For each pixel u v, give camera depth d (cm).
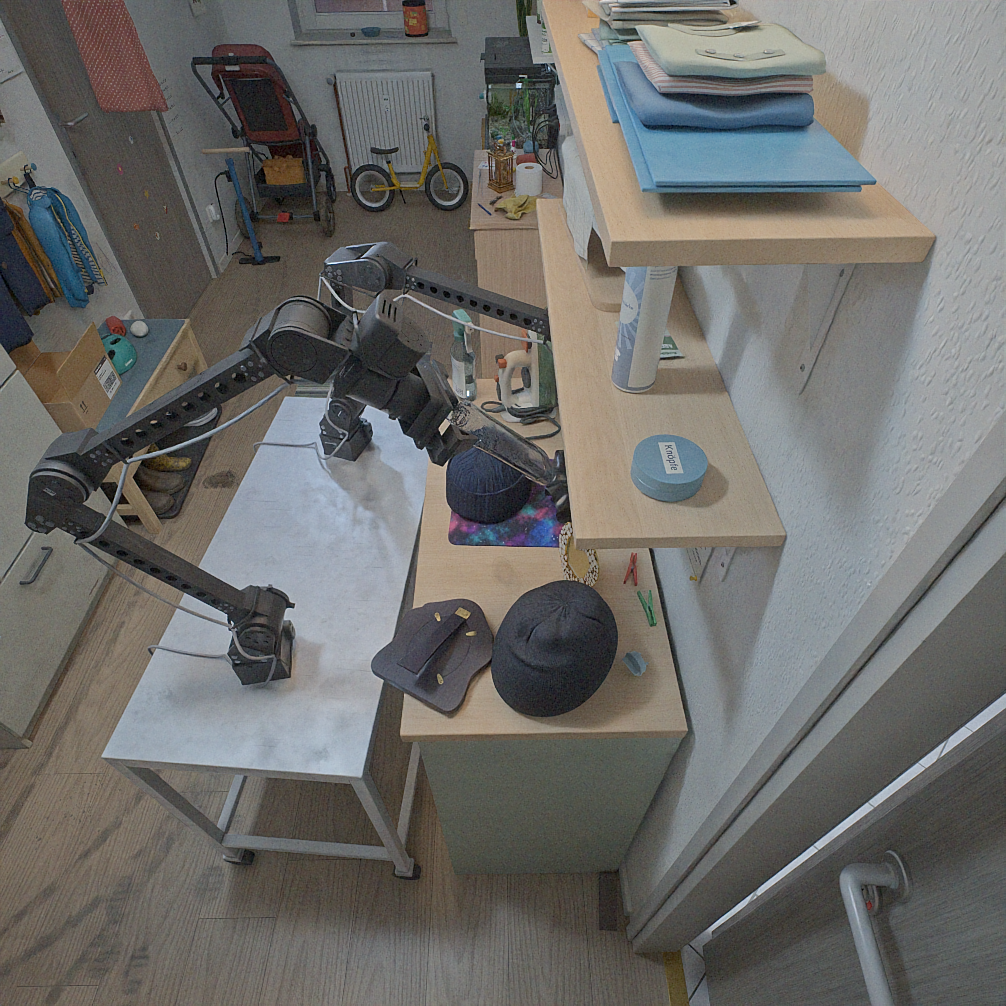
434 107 428.3
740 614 78.3
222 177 386.1
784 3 63.8
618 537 64.9
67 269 225.1
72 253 237.3
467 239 409.8
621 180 49.0
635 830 134.6
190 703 115.3
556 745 100.1
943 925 65.0
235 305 355.7
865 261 43.2
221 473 262.7
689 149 47.2
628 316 74.0
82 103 261.4
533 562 118.3
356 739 110.4
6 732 176.0
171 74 327.5
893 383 47.0
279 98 362.4
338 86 408.6
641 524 66.0
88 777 178.6
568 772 108.9
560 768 107.5
